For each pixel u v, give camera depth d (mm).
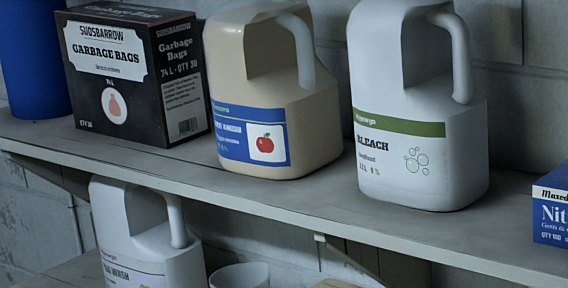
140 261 1641
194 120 1555
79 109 1605
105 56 1524
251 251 1771
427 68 1244
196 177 1406
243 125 1365
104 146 1543
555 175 1170
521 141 1379
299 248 1700
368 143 1274
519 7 1310
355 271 1644
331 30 1498
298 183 1372
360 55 1233
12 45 1630
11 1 1602
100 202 1646
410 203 1268
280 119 1343
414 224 1232
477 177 1276
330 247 1339
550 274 1097
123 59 1503
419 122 1218
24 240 2174
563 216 1139
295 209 1288
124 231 1636
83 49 1547
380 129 1253
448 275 1536
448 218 1246
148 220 1656
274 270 1755
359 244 1378
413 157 1240
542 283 1106
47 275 1867
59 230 2085
